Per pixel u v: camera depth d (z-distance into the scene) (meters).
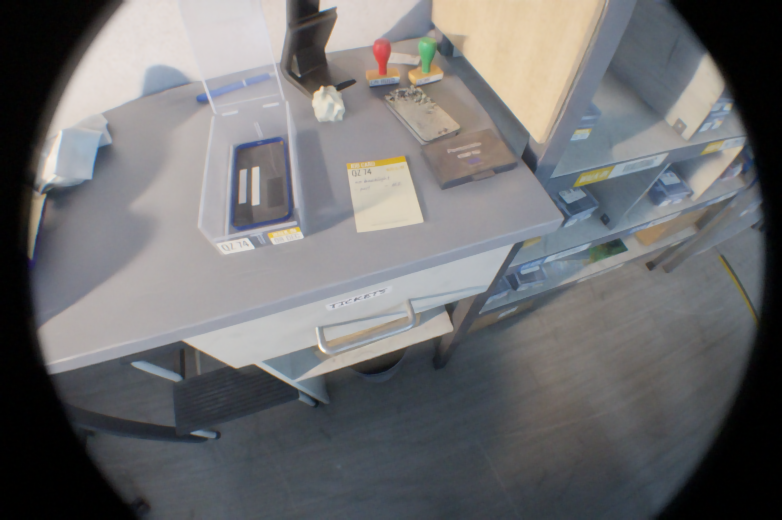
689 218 0.966
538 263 0.723
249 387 0.873
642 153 0.477
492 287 0.545
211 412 0.835
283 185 0.372
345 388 1.100
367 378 0.930
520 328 1.212
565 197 0.727
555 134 0.362
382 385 1.106
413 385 1.107
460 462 0.982
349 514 0.904
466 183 0.383
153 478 0.922
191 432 0.815
